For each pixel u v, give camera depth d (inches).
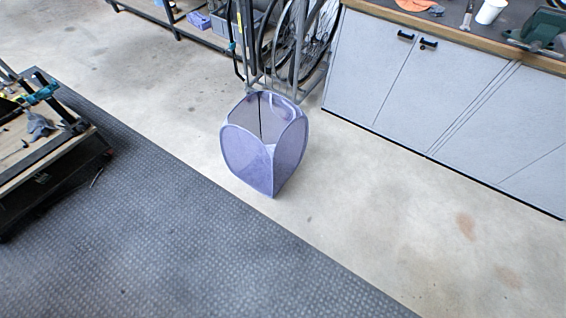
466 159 61.19
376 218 59.23
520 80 44.12
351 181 64.59
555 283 52.28
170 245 54.63
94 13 106.92
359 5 49.39
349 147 70.62
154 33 99.65
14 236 54.93
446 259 54.44
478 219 59.67
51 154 52.81
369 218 59.19
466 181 65.37
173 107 77.59
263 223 57.82
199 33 88.46
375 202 61.49
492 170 59.38
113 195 60.81
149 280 50.75
